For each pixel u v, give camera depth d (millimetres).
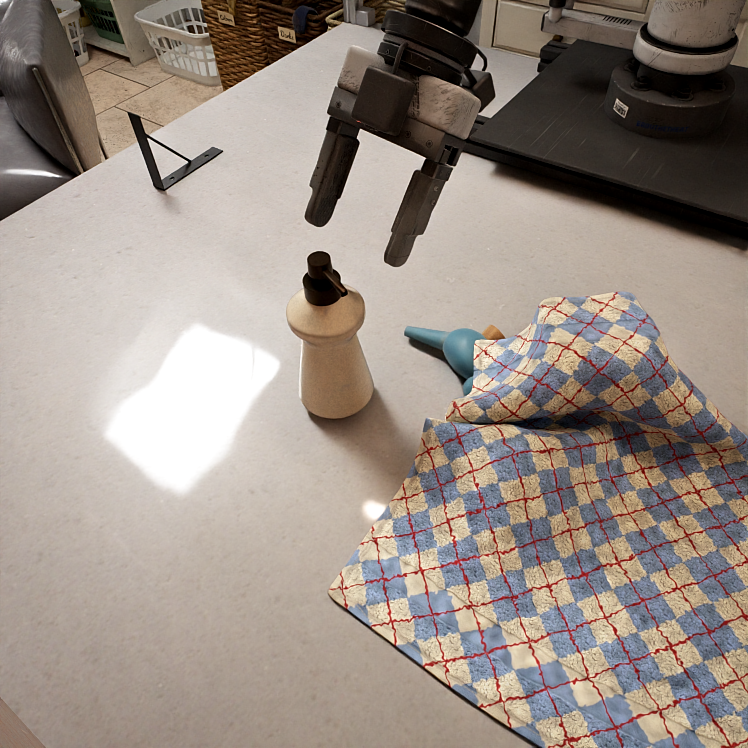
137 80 2951
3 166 1572
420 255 734
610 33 827
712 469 516
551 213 778
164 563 493
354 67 427
